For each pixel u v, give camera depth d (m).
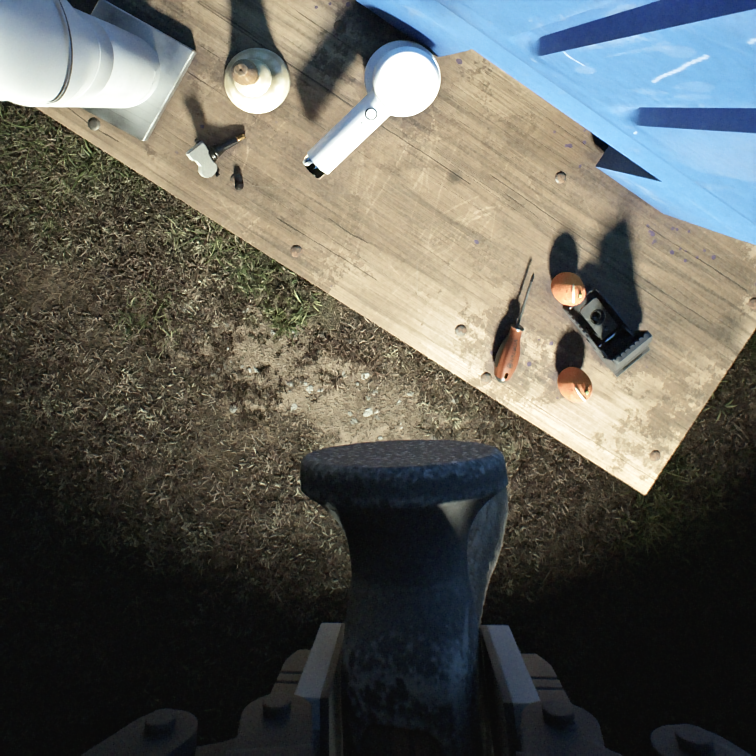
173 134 0.619
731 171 0.351
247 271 1.208
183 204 1.191
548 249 0.657
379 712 0.093
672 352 0.674
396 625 0.101
